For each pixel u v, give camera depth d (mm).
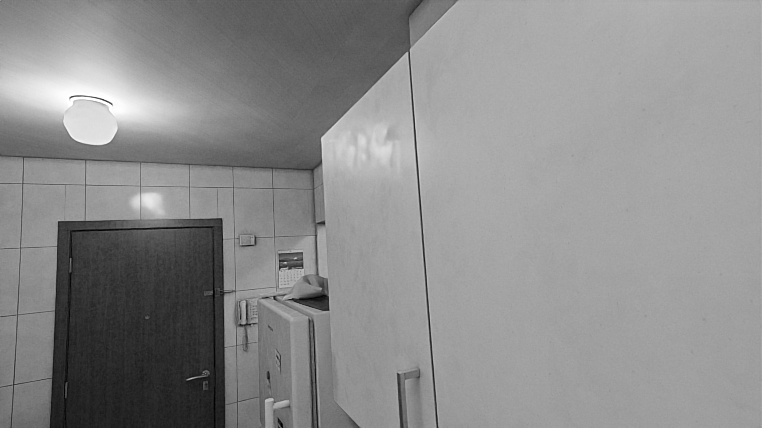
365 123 708
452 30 467
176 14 1103
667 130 258
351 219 778
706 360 241
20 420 2234
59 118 1810
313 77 1537
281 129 2141
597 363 304
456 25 460
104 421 2400
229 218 2868
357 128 743
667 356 260
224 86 1570
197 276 2724
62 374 2327
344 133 809
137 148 2334
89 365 2398
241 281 2853
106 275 2489
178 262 2681
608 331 295
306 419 939
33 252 2344
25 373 2265
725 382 233
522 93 368
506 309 391
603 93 297
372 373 693
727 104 230
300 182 3156
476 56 428
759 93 217
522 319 372
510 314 386
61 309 2360
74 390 2353
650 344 269
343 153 816
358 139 739
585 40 310
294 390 936
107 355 2443
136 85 1520
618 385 289
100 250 2491
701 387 243
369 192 695
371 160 686
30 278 2323
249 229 2924
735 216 227
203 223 2772
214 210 2827
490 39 408
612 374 293
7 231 2303
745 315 224
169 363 2587
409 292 568
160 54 1307
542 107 348
